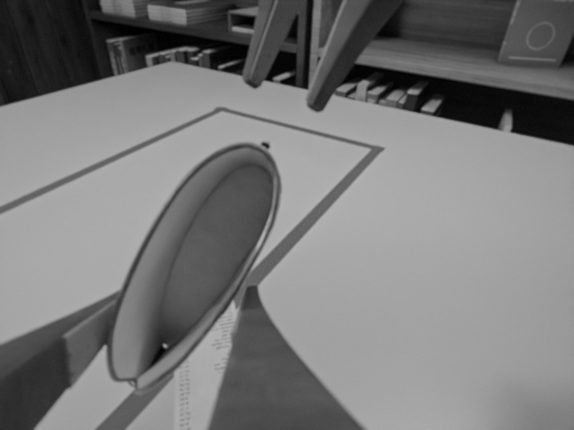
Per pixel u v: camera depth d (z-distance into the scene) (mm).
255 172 166
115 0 1301
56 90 1542
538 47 904
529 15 868
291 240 461
